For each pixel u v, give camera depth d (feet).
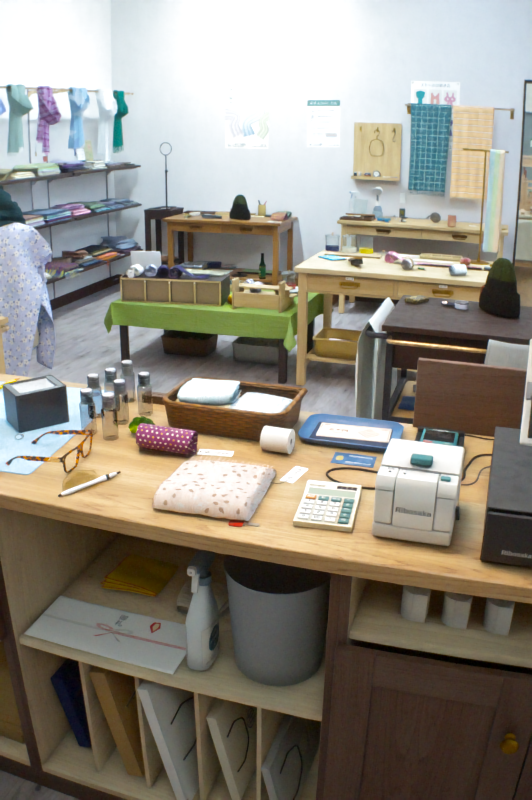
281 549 3.914
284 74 21.101
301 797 5.324
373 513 3.957
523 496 3.738
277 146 21.887
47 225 18.705
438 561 3.773
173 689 5.258
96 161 20.973
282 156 21.940
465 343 8.762
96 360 16.858
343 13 19.984
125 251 22.998
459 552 3.850
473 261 15.355
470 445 5.167
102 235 23.700
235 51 21.309
